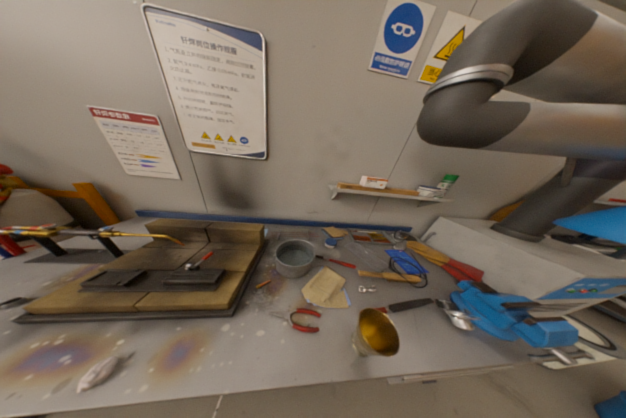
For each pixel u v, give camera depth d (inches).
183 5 17.03
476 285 18.15
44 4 16.28
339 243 30.53
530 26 10.40
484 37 11.32
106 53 18.69
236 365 11.13
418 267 25.67
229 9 17.44
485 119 13.20
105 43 18.21
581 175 22.82
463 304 18.43
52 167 25.85
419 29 19.51
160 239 21.50
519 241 27.25
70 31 17.48
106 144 24.46
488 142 14.79
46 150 24.30
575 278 18.85
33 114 21.56
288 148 27.05
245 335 13.05
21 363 9.97
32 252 18.98
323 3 17.72
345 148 27.85
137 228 27.01
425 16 18.88
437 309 18.00
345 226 37.86
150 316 12.90
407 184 33.59
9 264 16.95
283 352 12.22
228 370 10.83
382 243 31.90
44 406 8.53
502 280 25.28
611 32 11.19
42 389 9.08
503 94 24.70
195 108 22.36
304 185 31.71
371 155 29.02
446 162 31.15
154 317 13.03
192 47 18.75
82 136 23.57
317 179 31.12
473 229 30.91
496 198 38.19
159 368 10.51
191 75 20.23
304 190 32.42
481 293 16.93
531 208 27.30
